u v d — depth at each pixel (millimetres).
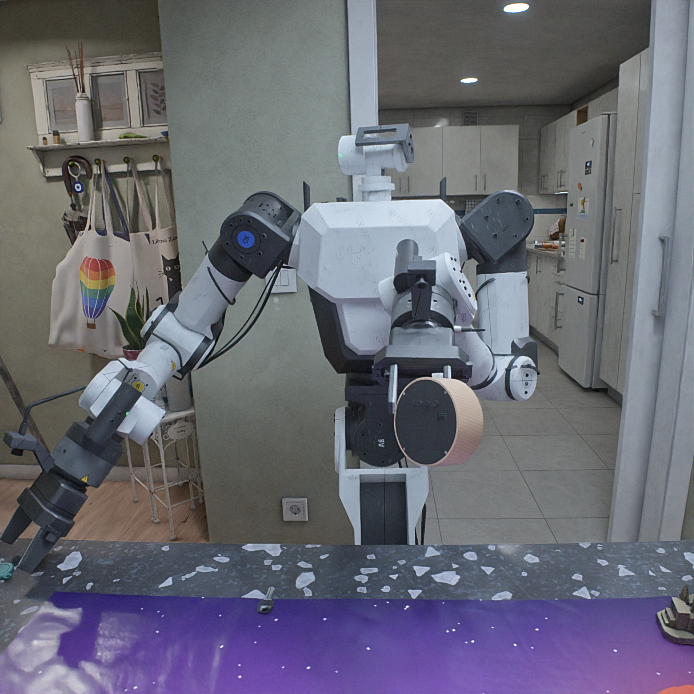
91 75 2249
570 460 2795
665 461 1732
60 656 607
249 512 1860
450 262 796
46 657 605
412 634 634
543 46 3718
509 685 555
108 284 2320
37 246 2469
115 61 2224
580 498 2418
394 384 661
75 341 2352
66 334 2338
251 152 1573
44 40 2245
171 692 559
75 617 672
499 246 920
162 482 2700
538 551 784
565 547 791
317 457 1793
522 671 573
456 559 775
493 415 3462
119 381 855
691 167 1545
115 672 585
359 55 1479
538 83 4827
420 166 5741
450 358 669
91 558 797
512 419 3383
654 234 1685
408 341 702
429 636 629
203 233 1639
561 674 565
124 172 2362
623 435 1853
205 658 605
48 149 2312
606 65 4209
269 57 1506
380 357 689
